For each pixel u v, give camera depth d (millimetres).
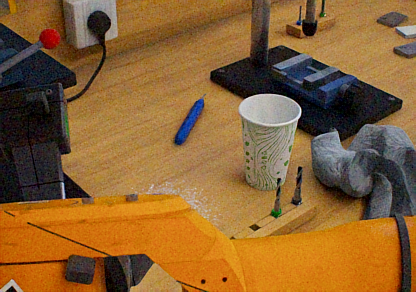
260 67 1118
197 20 1304
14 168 844
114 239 279
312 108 997
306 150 931
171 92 1080
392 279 303
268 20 1083
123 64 1172
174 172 887
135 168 896
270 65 1125
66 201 316
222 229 786
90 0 1063
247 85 1062
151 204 288
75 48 1140
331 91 984
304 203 795
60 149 401
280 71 1042
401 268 306
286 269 301
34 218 274
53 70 664
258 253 307
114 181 870
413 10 1407
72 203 302
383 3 1441
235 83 1068
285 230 768
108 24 1080
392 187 826
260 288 294
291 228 776
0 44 651
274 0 1429
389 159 825
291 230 778
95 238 277
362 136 927
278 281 297
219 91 1082
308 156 918
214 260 287
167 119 1006
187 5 1269
